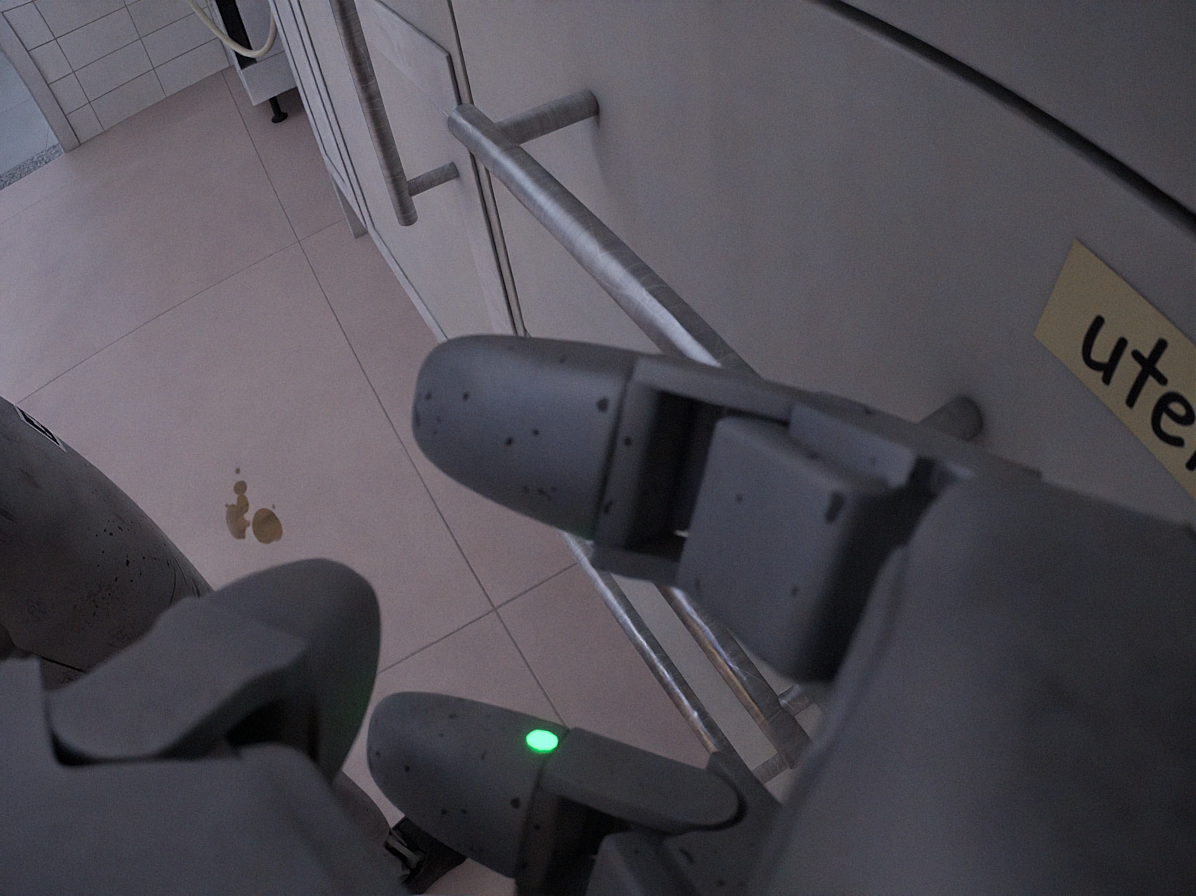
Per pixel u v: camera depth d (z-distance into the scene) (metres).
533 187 0.210
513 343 0.100
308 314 1.164
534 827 0.104
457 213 0.495
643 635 0.408
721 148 0.194
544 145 0.302
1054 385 0.131
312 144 1.485
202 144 1.576
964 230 0.134
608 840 0.096
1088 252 0.108
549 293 0.398
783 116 0.164
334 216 1.313
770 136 0.173
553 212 0.203
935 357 0.160
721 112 0.185
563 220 0.201
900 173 0.141
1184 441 0.105
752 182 0.190
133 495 0.988
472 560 0.886
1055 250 0.116
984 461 0.071
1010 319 0.134
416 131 0.488
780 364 0.224
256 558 0.911
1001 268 0.130
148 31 1.640
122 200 1.487
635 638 0.409
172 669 0.056
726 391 0.088
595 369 0.094
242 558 0.913
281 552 0.913
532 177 0.212
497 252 0.451
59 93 1.605
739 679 0.267
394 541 0.910
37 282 1.353
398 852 0.676
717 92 0.182
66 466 0.223
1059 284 0.118
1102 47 0.087
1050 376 0.131
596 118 0.249
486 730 0.112
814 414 0.078
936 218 0.139
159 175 1.523
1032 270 0.123
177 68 1.762
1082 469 0.132
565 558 0.878
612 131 0.244
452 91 0.364
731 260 0.220
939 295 0.149
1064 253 0.114
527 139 0.239
